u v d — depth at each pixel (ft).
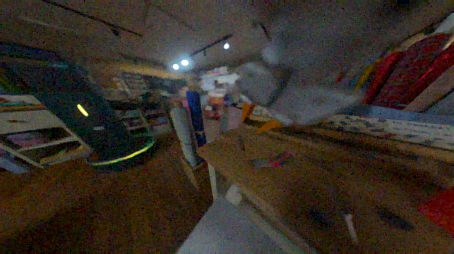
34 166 3.017
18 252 1.428
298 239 1.284
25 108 2.426
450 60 1.422
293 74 0.240
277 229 1.374
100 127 2.332
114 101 2.848
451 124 0.913
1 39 6.312
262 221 1.457
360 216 0.501
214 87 13.088
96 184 2.482
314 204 0.552
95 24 4.686
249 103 0.509
